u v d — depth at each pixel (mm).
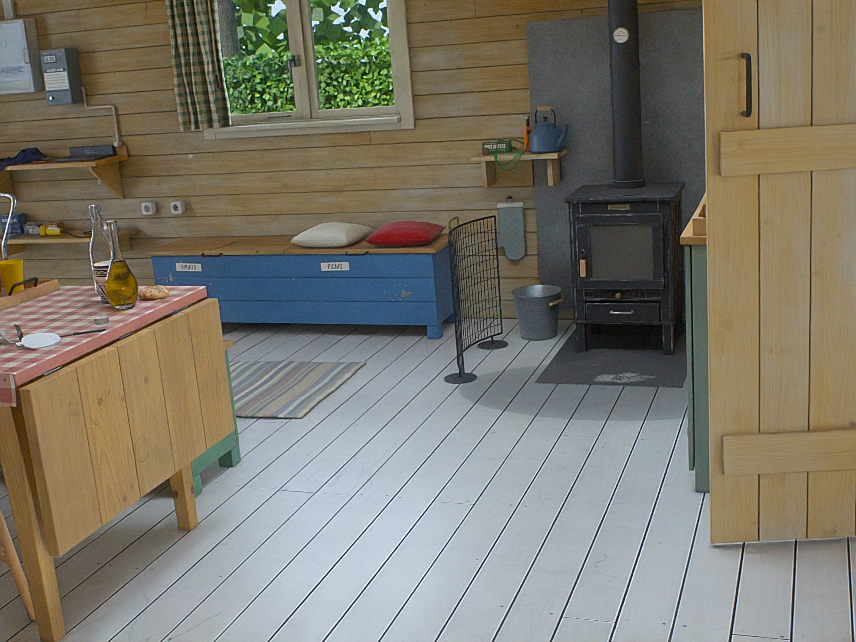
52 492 2508
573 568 2903
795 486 2889
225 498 3546
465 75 5233
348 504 3423
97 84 5929
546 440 3824
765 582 2746
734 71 2626
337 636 2660
